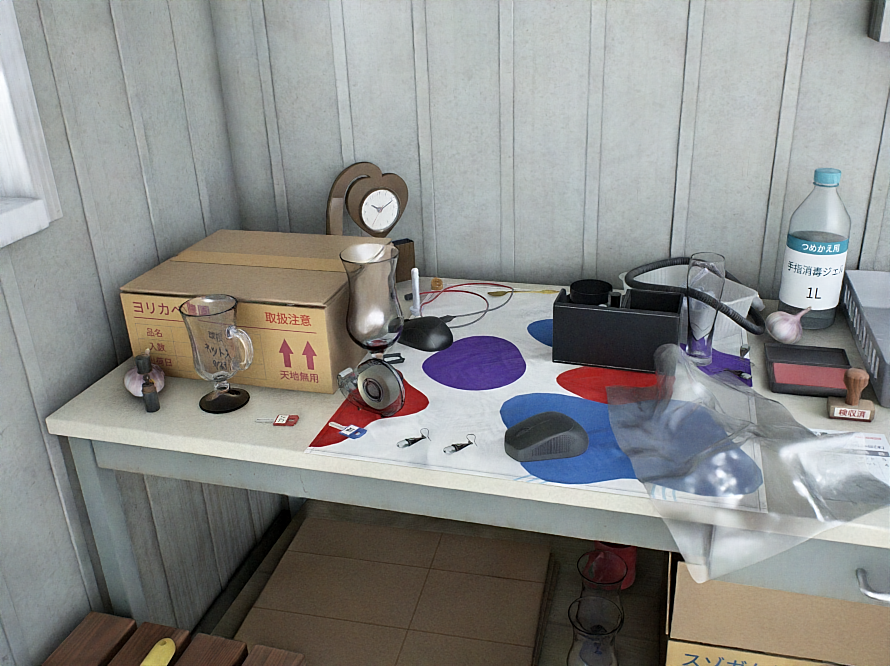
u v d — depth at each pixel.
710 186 1.363
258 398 1.141
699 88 1.307
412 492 1.013
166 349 1.193
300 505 1.834
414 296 1.368
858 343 1.196
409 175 1.504
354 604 1.501
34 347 1.133
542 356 1.223
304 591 1.538
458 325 1.338
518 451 0.961
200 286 1.162
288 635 1.438
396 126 1.473
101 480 1.162
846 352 1.199
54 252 1.156
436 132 1.457
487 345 1.265
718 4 1.252
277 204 1.600
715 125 1.323
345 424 1.065
